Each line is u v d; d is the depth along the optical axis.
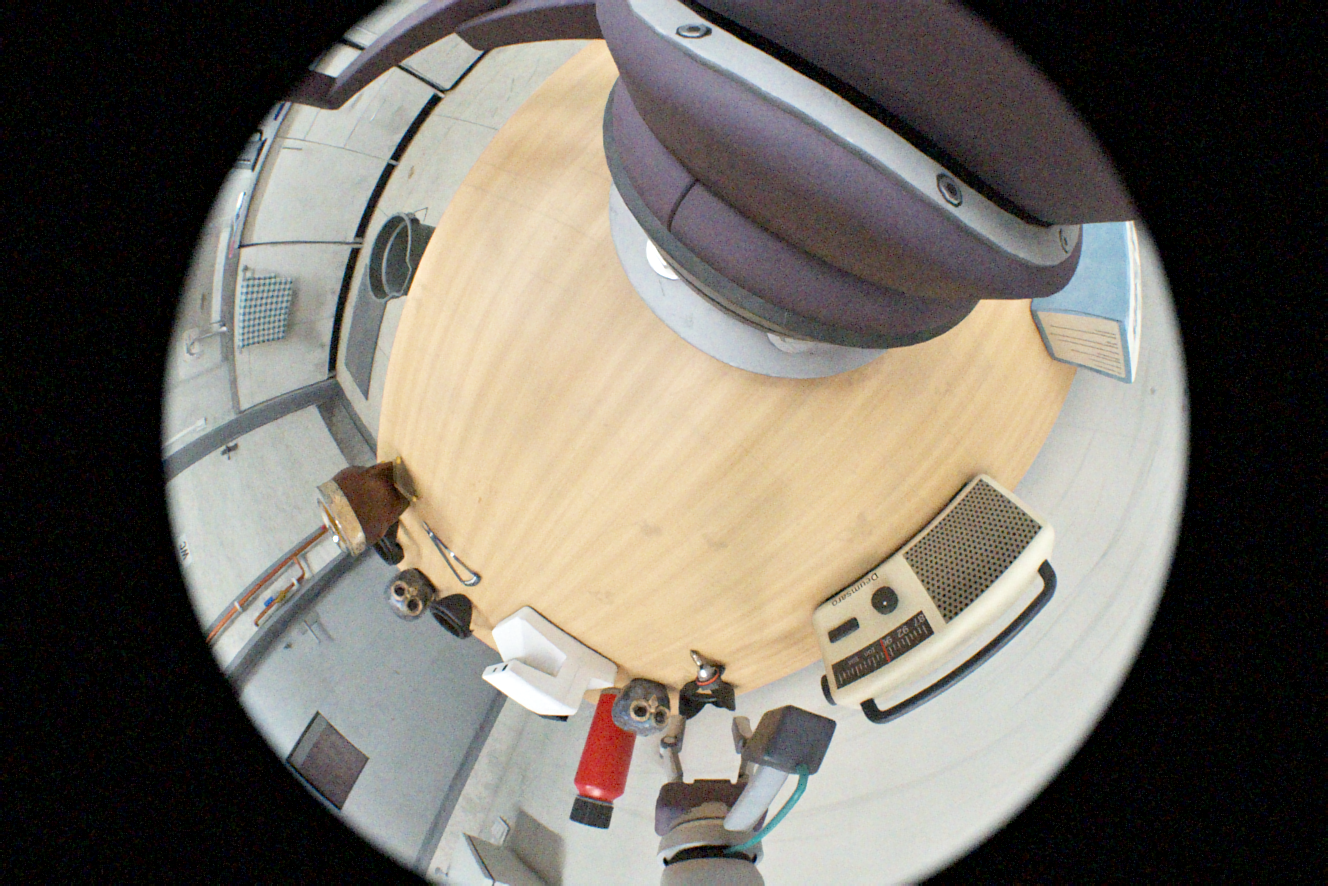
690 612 0.247
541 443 0.205
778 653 0.263
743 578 0.226
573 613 0.270
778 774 0.051
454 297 0.175
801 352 0.122
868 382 0.165
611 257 0.159
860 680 0.132
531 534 0.237
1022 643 0.079
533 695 0.206
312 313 0.682
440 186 0.715
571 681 0.240
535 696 0.205
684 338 0.127
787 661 0.269
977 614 0.097
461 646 0.914
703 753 0.262
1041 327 0.112
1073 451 0.109
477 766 0.428
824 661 0.171
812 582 0.222
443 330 0.185
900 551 0.191
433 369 0.197
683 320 0.124
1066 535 0.089
